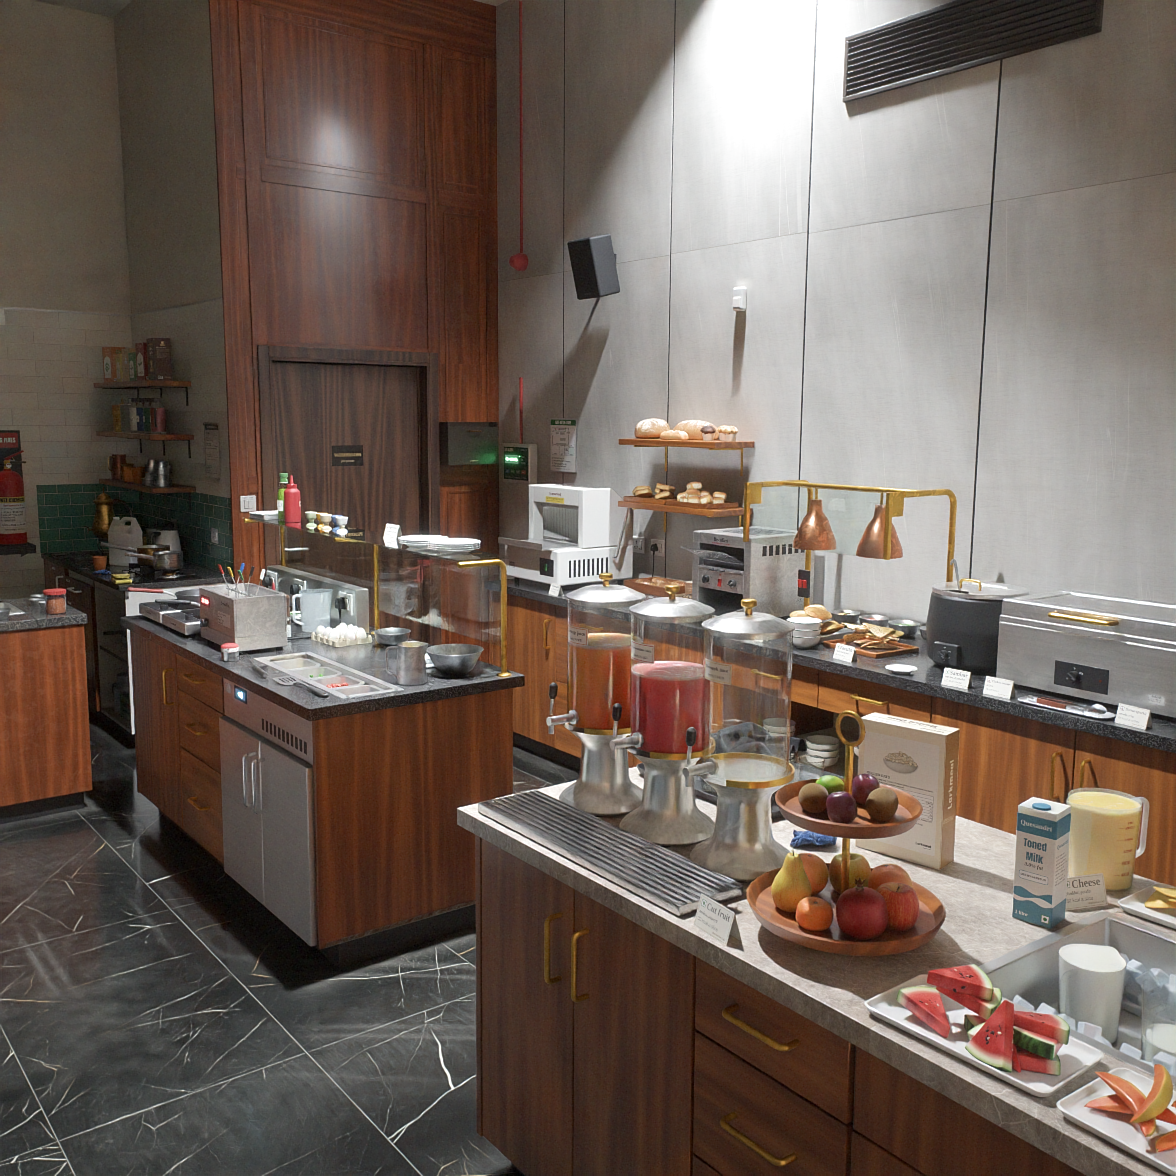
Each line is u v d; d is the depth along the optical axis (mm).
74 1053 3332
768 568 5049
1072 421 4288
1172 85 3926
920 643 4676
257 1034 3426
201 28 6181
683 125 5798
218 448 6485
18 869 4647
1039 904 2098
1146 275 4037
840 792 1972
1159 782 3407
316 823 3682
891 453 4943
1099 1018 1922
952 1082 1637
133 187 7306
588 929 2366
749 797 2293
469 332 7154
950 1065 1654
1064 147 4236
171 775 4851
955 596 4114
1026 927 2097
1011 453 4495
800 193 5231
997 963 1955
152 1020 3506
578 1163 2464
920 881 2295
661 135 5931
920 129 4710
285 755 3798
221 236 6155
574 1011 2432
